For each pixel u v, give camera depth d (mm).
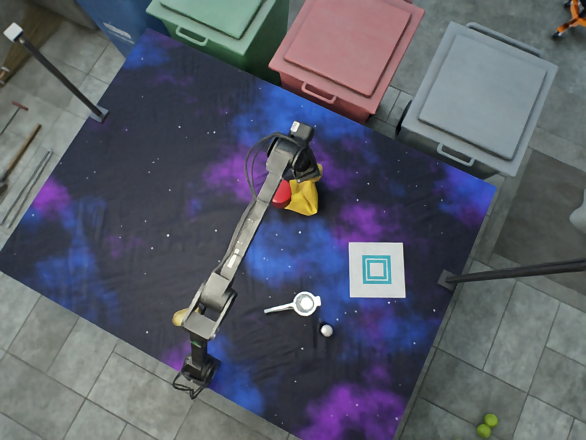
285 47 1620
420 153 1493
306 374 1330
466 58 1578
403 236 1427
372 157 1491
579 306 2230
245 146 1504
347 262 1409
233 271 917
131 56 1590
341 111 1722
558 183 2384
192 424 2115
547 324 2210
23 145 2433
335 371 1332
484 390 2140
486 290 2253
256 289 1391
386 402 1310
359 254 1413
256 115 1531
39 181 2410
